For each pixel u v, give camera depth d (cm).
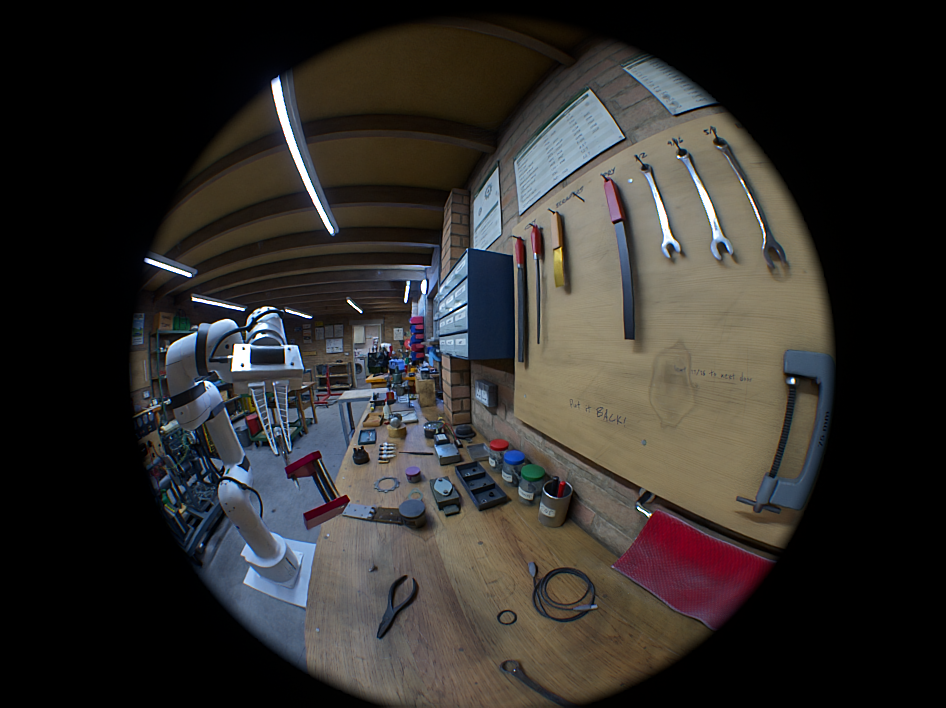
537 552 33.0
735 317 11.6
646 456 24.2
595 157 26.2
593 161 27.1
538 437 57.0
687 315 18.2
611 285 29.5
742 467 9.3
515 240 55.4
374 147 60.0
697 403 17.3
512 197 59.0
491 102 40.8
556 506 39.3
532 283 50.4
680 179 12.1
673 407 20.8
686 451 18.0
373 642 8.8
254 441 165.6
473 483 60.1
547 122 32.4
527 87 30.1
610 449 31.1
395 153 68.9
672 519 16.0
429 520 43.5
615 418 30.5
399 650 8.7
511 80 27.0
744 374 11.0
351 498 46.6
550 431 47.1
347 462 65.3
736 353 12.0
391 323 618.6
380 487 54.5
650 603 11.5
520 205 54.4
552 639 11.7
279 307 315.4
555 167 37.0
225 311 200.7
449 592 23.4
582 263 34.6
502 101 39.9
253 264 127.6
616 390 30.4
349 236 138.2
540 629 14.3
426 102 38.0
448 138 54.9
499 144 60.5
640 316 25.3
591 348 35.2
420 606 19.3
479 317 58.8
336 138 37.2
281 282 193.9
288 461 14.0
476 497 53.3
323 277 222.4
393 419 88.7
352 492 49.4
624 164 19.3
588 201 29.4
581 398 38.1
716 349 14.7
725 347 13.5
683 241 16.1
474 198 89.9
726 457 12.0
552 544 34.7
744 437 10.1
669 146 10.1
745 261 8.4
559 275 38.3
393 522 40.6
